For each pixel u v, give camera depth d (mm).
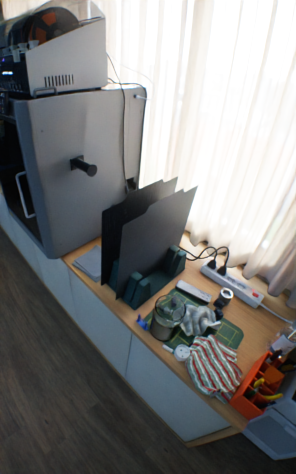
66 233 940
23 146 669
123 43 818
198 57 653
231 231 897
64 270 1081
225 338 718
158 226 734
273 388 531
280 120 557
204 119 759
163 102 850
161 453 871
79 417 998
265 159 640
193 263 987
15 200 1238
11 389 1084
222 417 554
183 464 829
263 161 648
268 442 764
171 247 894
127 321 780
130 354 891
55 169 758
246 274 845
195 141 810
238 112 671
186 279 920
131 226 624
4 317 1415
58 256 974
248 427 832
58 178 784
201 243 1086
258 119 597
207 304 820
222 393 571
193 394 634
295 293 712
